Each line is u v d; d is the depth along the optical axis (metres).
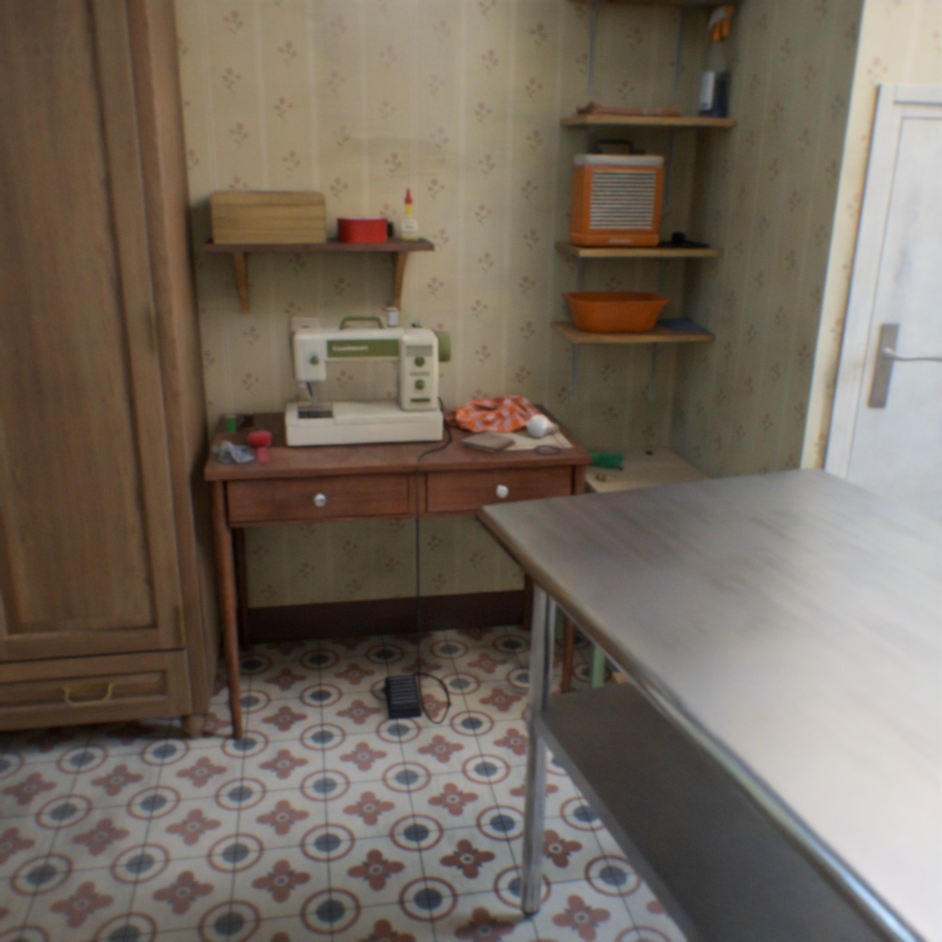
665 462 2.694
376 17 2.380
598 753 1.568
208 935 1.813
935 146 1.954
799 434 2.145
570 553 1.463
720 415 2.551
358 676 2.719
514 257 2.642
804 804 0.902
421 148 2.502
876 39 1.859
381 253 2.572
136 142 1.904
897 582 1.382
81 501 2.123
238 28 2.331
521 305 2.691
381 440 2.372
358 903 1.897
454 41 2.431
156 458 2.121
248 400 2.637
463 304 2.659
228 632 2.307
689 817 1.420
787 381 2.188
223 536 2.224
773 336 2.244
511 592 2.989
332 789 2.235
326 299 2.585
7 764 2.305
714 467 2.603
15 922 1.836
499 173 2.560
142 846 2.042
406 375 2.356
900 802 0.907
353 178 2.495
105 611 2.218
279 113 2.411
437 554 2.898
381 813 2.156
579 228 2.463
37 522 2.120
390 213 2.542
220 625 2.743
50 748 2.369
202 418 2.506
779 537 1.539
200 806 2.169
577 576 1.383
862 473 2.182
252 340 2.585
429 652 2.857
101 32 1.830
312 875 1.968
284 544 2.796
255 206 2.294
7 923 1.833
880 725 1.030
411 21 2.397
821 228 2.018
